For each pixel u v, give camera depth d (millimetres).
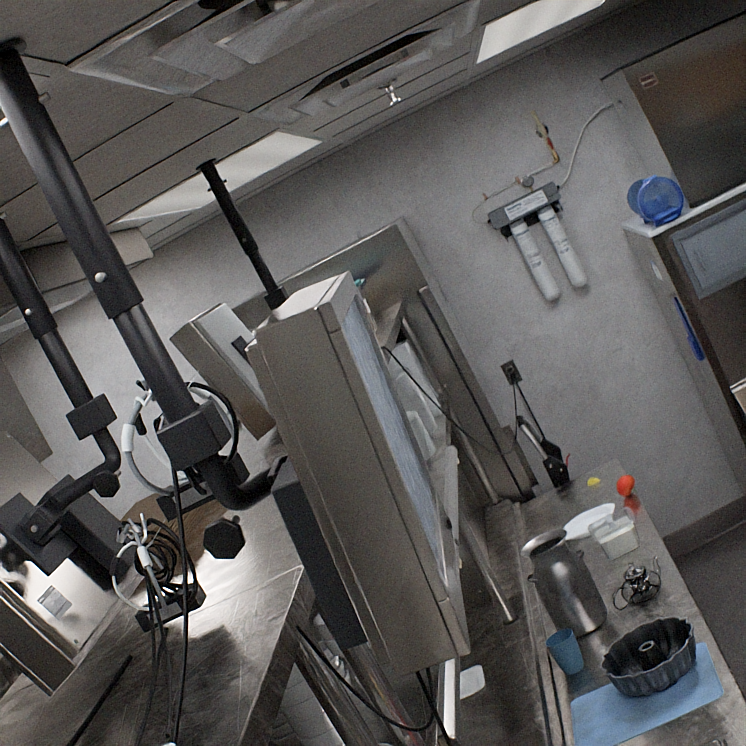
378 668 1658
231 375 2724
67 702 1424
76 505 1624
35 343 5442
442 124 5090
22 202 1982
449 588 994
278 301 2966
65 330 5417
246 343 2929
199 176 3179
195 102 1930
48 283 2660
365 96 3356
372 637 978
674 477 5341
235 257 5285
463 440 4590
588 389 5287
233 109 2245
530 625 3312
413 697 1928
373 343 1280
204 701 1182
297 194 5204
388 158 5140
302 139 3695
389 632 964
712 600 4760
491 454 4676
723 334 4363
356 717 1445
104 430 1603
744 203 4239
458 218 5172
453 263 5216
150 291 5347
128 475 5542
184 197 3551
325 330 920
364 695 2043
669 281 4404
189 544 2038
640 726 2510
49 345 1575
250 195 5093
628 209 5100
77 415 1582
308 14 1548
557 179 5101
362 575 955
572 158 5031
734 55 4188
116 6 1108
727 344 4370
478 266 5210
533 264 5092
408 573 954
